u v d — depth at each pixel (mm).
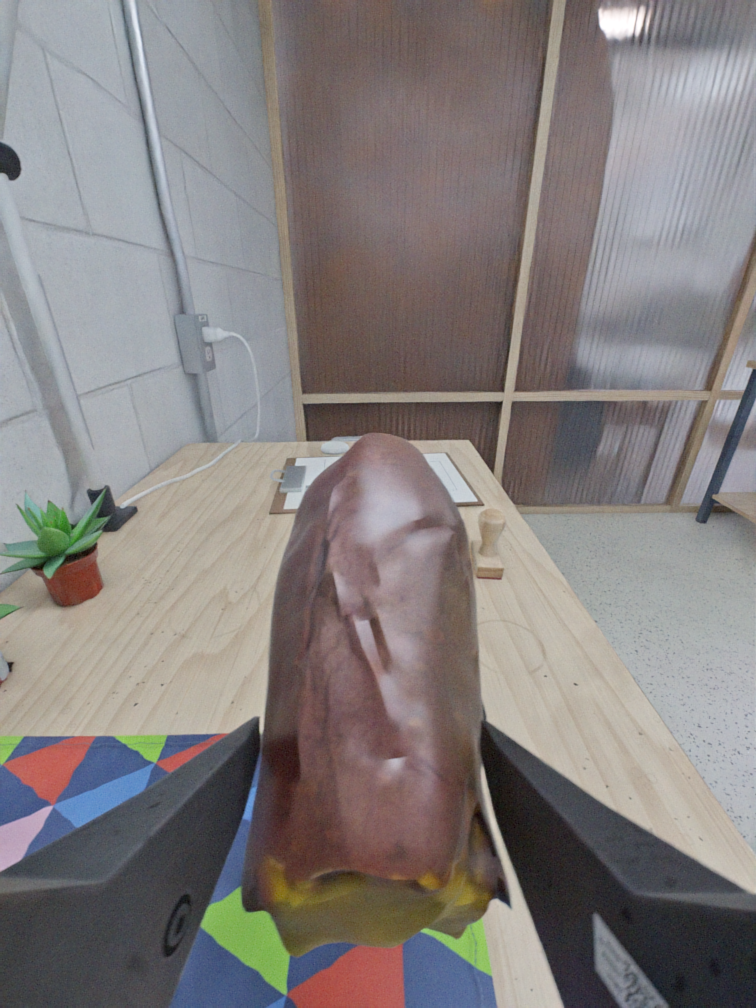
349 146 1741
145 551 497
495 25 1569
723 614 1619
